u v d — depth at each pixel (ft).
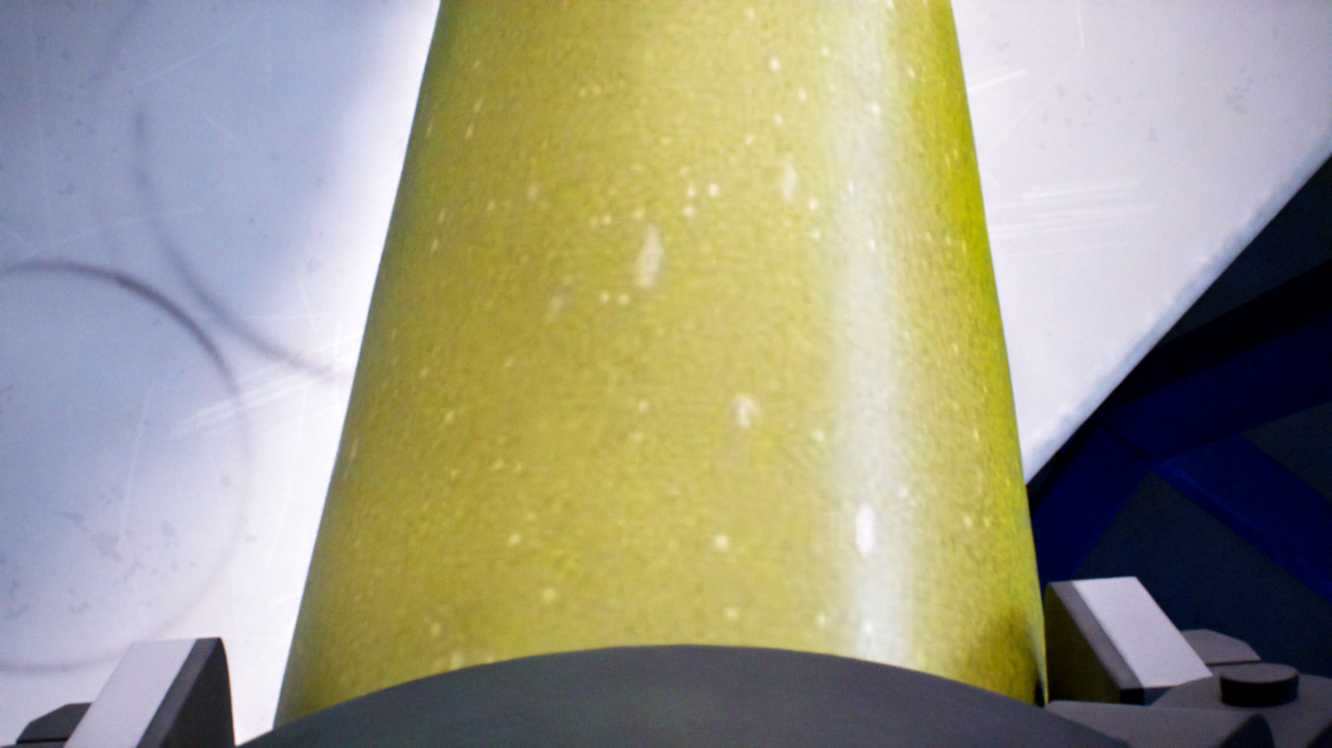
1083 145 1.864
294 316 1.818
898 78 0.815
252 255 1.820
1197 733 0.563
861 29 0.813
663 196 0.778
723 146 0.785
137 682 0.736
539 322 0.773
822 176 0.789
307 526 1.805
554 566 0.740
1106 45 1.872
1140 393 4.162
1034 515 4.395
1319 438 4.894
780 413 0.757
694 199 0.778
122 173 1.819
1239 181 1.869
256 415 1.810
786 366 0.763
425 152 0.832
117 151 1.820
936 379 0.786
